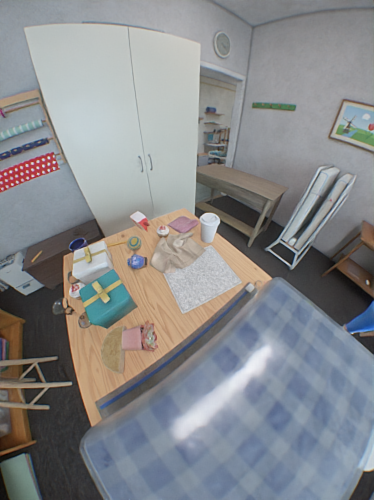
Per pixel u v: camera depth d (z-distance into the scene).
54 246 1.217
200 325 0.426
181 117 1.015
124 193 1.185
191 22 0.744
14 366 0.709
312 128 1.226
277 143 1.666
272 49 0.986
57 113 0.568
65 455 0.427
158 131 1.001
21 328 0.985
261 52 1.090
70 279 0.529
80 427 0.584
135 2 0.472
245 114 1.793
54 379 0.774
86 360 0.334
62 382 0.717
